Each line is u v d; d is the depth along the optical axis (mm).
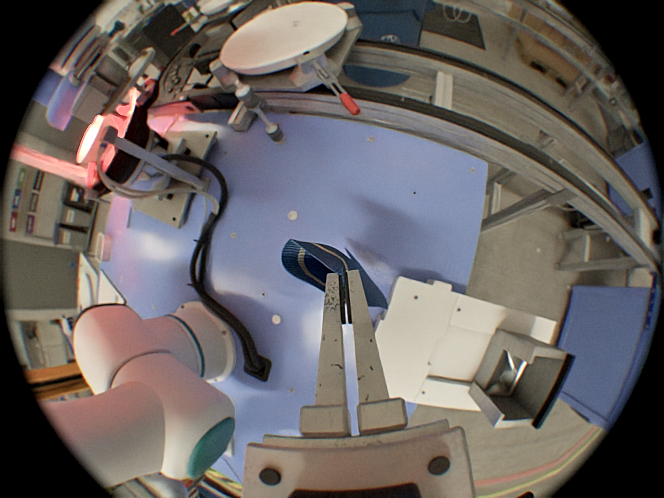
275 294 522
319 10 364
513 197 1175
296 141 556
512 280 1129
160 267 599
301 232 527
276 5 1071
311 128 553
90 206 1949
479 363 389
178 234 595
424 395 384
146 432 138
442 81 467
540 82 1159
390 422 55
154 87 350
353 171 522
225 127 608
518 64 1217
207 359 440
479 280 1175
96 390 169
